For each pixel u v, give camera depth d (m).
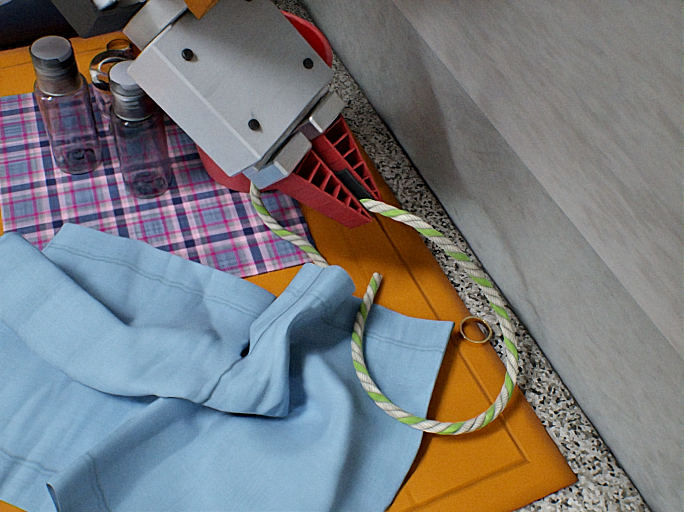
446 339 0.477
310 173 0.437
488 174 0.506
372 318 0.498
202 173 0.567
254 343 0.448
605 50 0.373
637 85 0.360
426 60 0.540
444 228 0.560
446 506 0.426
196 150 0.582
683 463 0.406
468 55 0.488
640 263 0.393
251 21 0.419
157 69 0.395
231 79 0.405
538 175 0.454
